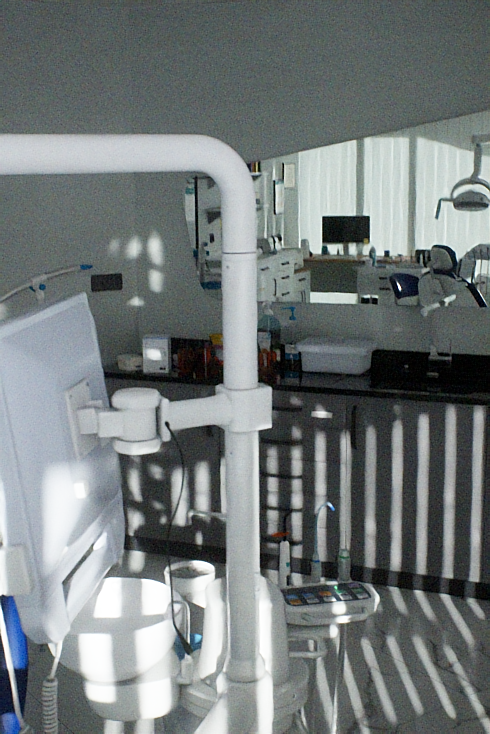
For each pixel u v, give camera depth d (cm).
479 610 449.4
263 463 480.6
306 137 498.2
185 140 166.1
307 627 260.9
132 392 169.8
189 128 519.2
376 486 462.3
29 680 394.4
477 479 445.1
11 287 506.8
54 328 171.8
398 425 453.7
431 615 445.0
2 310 505.9
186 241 530.4
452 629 431.8
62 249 518.8
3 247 501.7
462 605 454.5
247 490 181.1
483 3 458.9
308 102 494.9
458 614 445.7
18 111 496.3
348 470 465.9
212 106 512.8
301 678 215.0
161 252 536.6
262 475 479.0
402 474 456.9
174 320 540.6
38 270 513.3
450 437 446.2
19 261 507.2
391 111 481.4
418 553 460.6
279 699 208.6
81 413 168.1
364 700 376.7
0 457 153.0
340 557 270.1
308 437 470.1
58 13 500.5
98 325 535.9
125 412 169.5
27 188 504.2
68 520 162.6
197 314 535.2
